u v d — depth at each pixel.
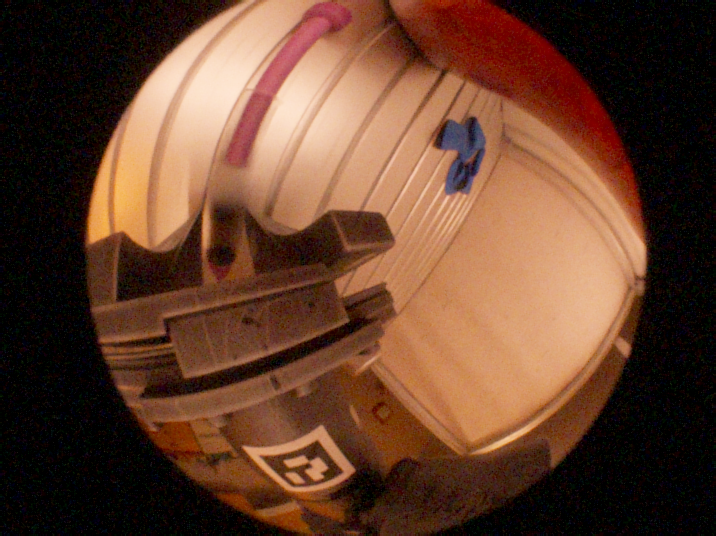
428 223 0.351
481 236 0.511
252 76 0.054
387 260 0.329
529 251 0.398
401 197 0.239
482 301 0.502
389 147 0.169
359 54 0.078
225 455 0.425
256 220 0.081
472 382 0.477
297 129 0.112
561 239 0.314
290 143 0.117
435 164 0.240
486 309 0.489
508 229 0.447
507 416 0.331
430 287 0.637
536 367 0.322
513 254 0.437
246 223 0.105
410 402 0.593
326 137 0.123
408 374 0.658
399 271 0.414
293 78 0.072
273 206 0.134
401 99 0.133
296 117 0.096
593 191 0.150
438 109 0.167
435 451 1.353
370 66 0.091
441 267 0.604
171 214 0.069
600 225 0.160
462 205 0.434
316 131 0.114
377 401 2.341
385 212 0.237
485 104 0.214
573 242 0.277
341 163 0.159
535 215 0.381
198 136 0.057
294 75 0.070
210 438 0.456
